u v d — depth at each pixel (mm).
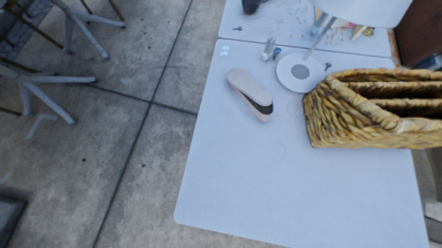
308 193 446
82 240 1053
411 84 377
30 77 1131
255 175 465
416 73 416
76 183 1171
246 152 487
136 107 1361
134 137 1275
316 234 414
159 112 1341
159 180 1164
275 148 489
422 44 1271
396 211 426
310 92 497
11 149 1268
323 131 411
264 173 466
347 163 469
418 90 395
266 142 496
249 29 648
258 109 460
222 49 617
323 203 437
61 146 1265
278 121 517
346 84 379
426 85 380
